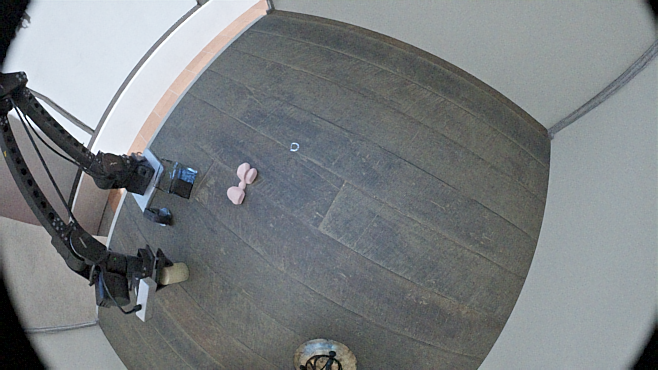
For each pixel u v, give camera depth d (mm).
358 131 464
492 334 299
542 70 322
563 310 170
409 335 326
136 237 409
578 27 153
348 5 520
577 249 212
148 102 1460
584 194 243
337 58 539
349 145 455
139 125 1465
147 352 289
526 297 294
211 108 515
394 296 356
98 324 282
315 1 554
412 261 375
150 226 418
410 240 388
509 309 313
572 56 219
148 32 1289
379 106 482
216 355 315
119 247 398
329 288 369
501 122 457
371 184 427
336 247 393
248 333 339
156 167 455
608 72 146
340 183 431
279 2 613
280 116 488
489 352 283
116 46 1007
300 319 350
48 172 94
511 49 348
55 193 722
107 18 710
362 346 326
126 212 434
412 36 518
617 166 148
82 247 136
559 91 320
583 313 118
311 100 497
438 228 391
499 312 316
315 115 483
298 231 405
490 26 338
